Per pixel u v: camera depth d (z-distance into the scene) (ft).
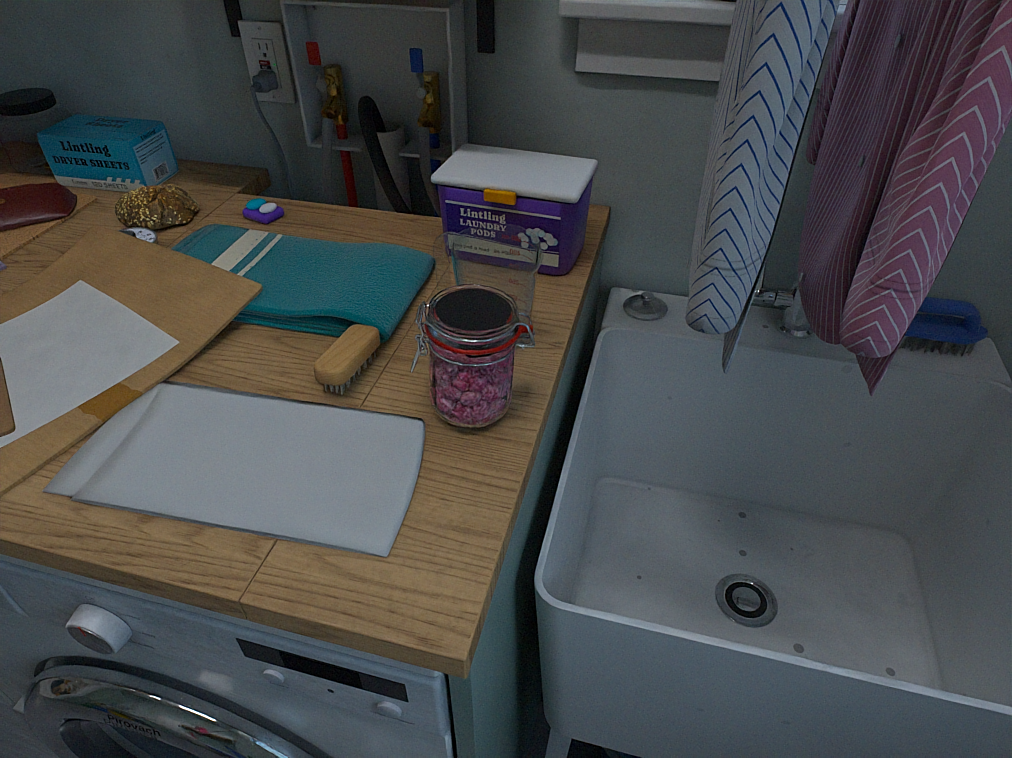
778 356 3.165
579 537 3.357
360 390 2.316
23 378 2.361
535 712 4.502
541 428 2.207
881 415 3.204
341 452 2.059
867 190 1.709
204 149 3.797
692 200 3.241
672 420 3.550
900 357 3.109
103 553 1.818
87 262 2.859
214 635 1.976
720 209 1.454
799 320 3.178
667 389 3.442
